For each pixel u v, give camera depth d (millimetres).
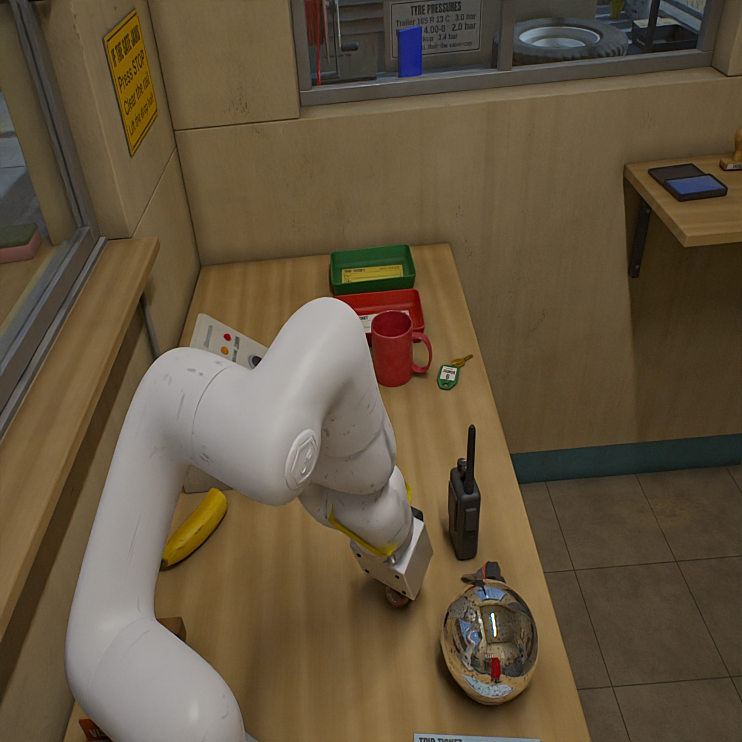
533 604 851
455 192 1525
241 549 953
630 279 1664
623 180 1524
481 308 1694
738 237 1242
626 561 1797
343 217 1548
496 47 2756
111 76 1073
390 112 1424
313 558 932
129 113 1140
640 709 1504
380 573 794
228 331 1199
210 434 478
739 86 1421
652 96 1425
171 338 1322
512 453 1965
